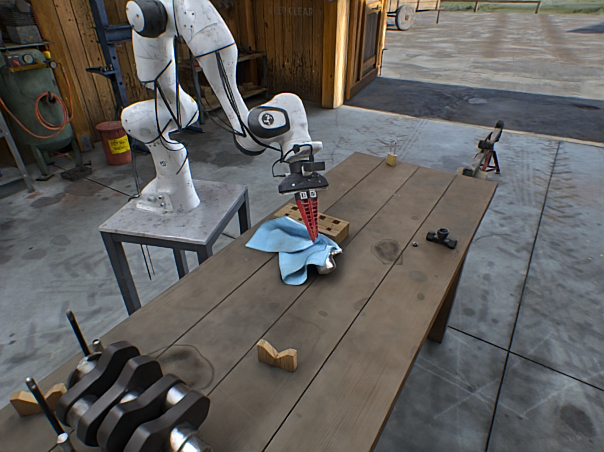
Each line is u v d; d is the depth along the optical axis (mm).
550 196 3031
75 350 1800
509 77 6482
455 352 1783
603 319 1958
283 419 692
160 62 1118
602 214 2803
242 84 5367
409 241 1153
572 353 1783
